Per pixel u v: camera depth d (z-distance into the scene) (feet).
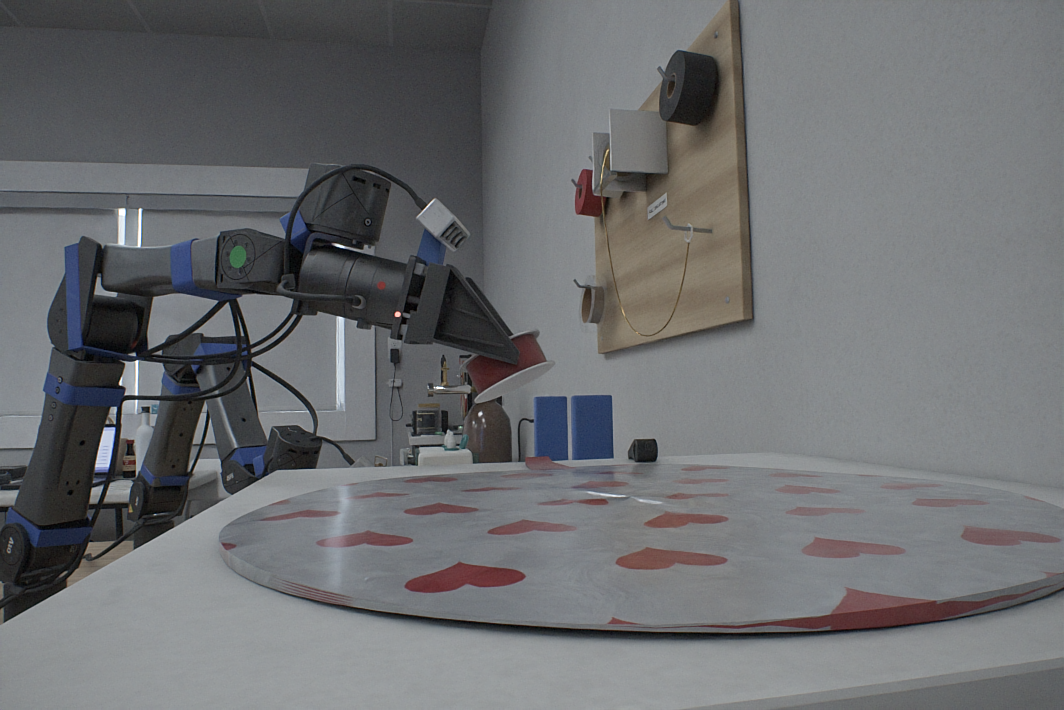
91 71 11.175
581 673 0.552
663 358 3.845
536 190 7.399
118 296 2.623
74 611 0.728
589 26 5.269
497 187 10.379
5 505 7.695
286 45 11.800
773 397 2.701
